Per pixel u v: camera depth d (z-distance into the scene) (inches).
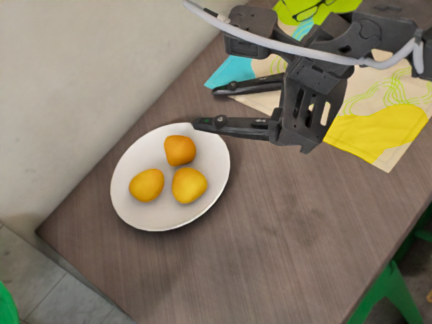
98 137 38.48
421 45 16.71
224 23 18.97
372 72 36.03
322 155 33.79
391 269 42.62
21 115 33.19
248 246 31.90
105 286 33.36
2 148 33.18
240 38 20.48
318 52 18.68
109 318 47.68
